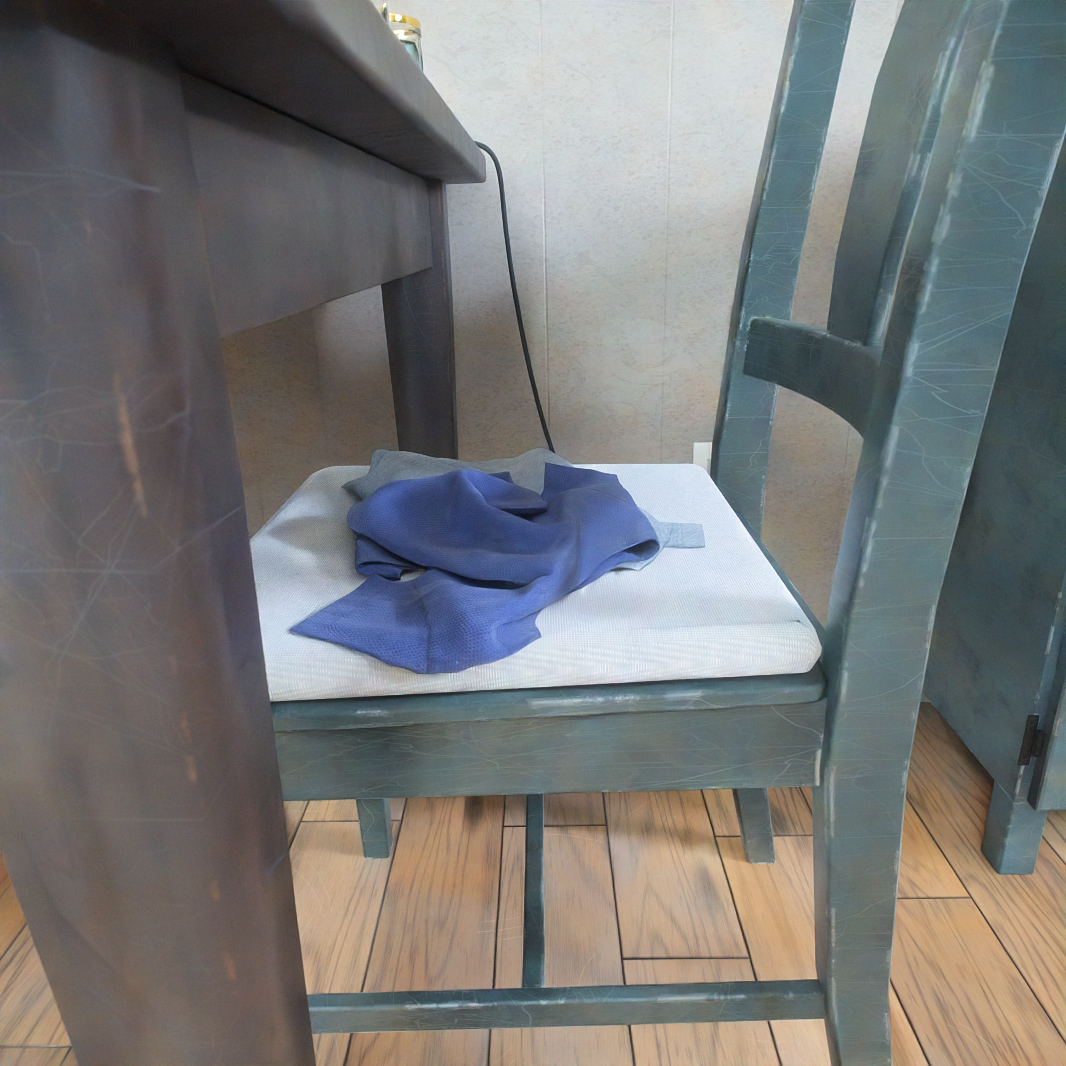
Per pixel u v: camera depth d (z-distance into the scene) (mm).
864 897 508
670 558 558
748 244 705
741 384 740
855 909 512
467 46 951
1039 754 830
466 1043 734
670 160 989
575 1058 718
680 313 1052
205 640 257
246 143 334
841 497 1135
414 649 448
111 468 213
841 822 489
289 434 1117
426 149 570
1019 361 836
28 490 216
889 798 482
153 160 227
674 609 484
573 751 487
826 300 1043
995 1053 711
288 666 446
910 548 427
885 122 534
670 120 975
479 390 1091
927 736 1149
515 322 1059
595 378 1083
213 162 299
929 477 413
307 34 239
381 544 565
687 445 1112
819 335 609
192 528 248
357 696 456
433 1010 558
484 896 896
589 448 1116
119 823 256
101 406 208
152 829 257
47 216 192
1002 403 869
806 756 489
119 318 207
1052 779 830
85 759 247
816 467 1120
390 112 394
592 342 1067
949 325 387
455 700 458
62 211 191
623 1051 723
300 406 1103
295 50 258
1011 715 864
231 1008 286
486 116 976
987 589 906
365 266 556
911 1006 756
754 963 805
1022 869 899
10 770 249
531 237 1023
